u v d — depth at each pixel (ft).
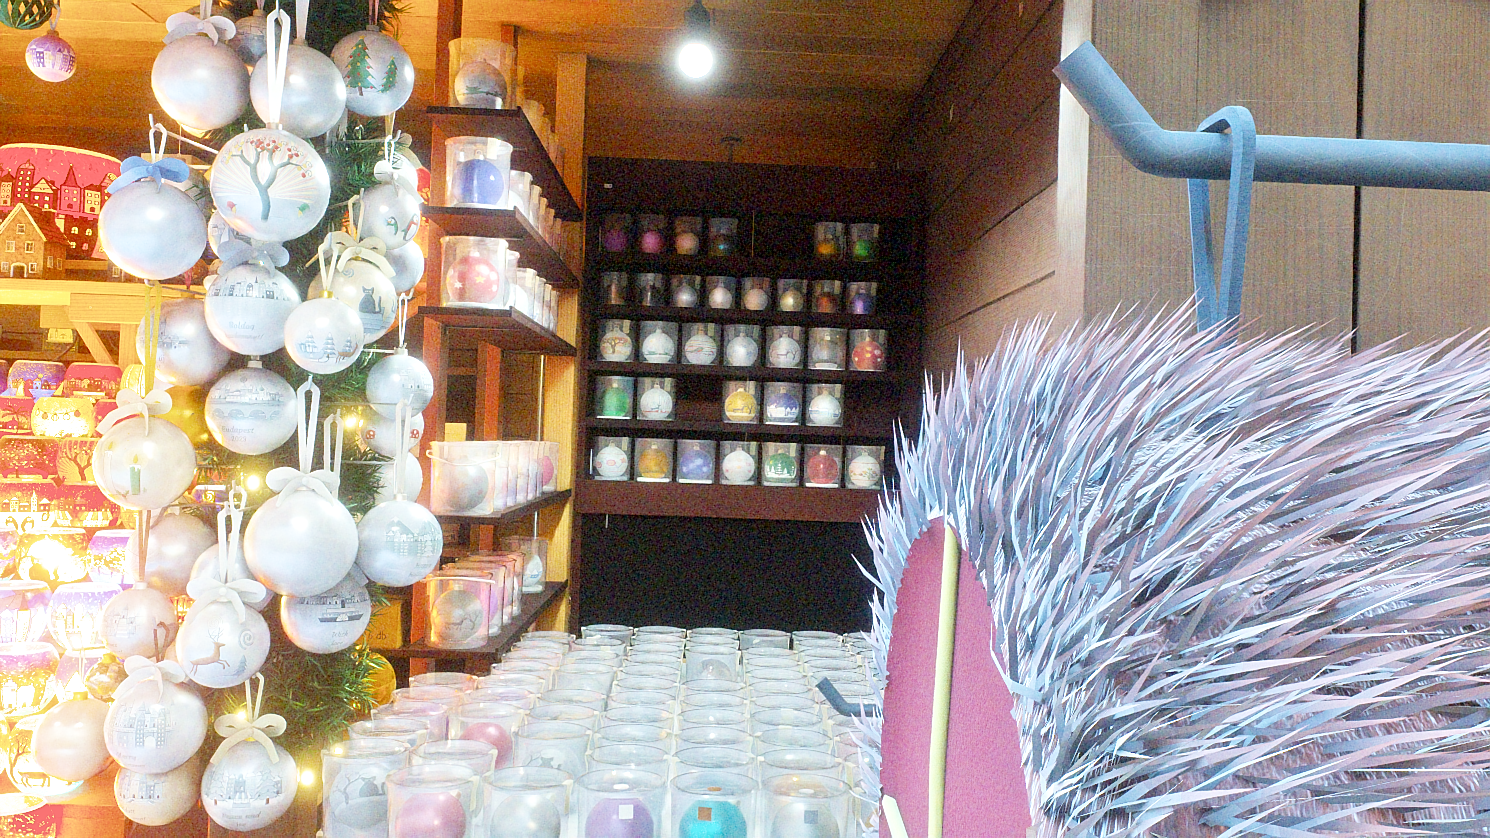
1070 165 2.605
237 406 4.262
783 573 8.947
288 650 4.606
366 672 4.904
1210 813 0.410
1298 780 0.387
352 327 4.019
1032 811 0.465
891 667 0.840
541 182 7.388
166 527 4.459
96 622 5.947
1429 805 0.396
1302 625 0.434
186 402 4.519
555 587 8.314
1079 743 0.446
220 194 3.888
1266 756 0.386
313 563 4.046
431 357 6.358
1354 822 0.387
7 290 7.372
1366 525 0.486
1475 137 2.658
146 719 3.994
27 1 4.346
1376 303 2.643
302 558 4.025
